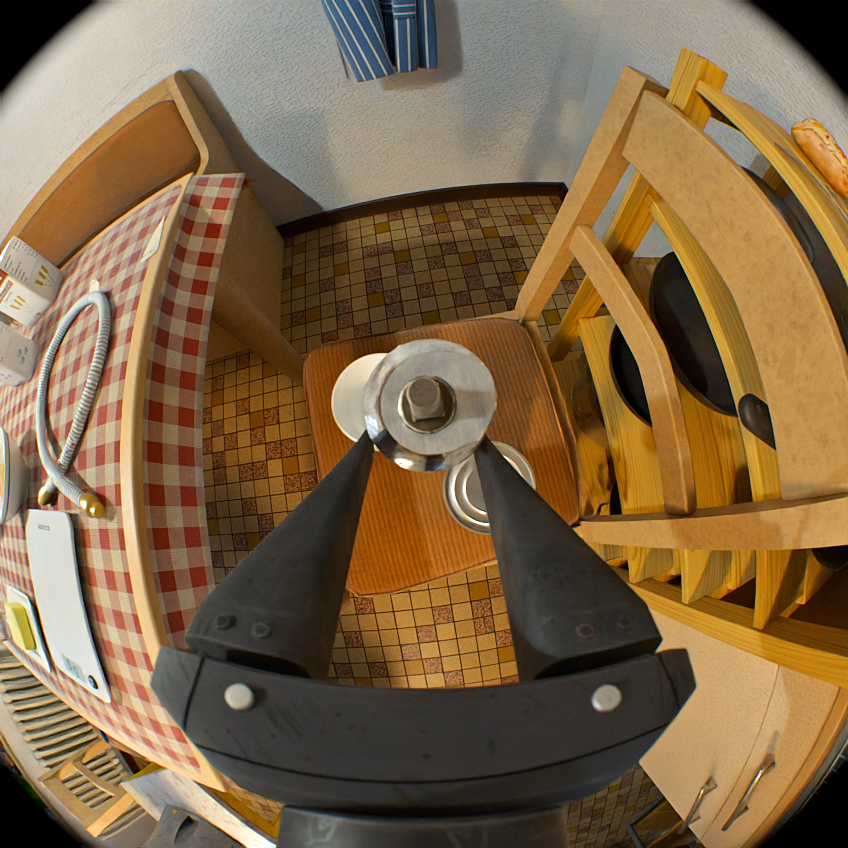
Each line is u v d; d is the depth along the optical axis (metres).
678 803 0.235
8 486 0.199
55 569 0.208
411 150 0.905
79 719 0.542
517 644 0.082
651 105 0.155
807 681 0.118
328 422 0.537
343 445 0.528
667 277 0.458
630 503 0.586
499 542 0.115
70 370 0.275
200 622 0.066
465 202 1.155
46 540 0.216
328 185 0.994
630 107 0.175
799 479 0.142
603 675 0.051
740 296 0.186
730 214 0.156
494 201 1.148
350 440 0.527
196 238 0.342
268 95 0.578
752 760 0.132
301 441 1.016
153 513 0.255
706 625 0.311
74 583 0.204
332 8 0.316
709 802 0.152
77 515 0.235
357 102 0.685
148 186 0.633
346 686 0.053
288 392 1.051
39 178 0.347
